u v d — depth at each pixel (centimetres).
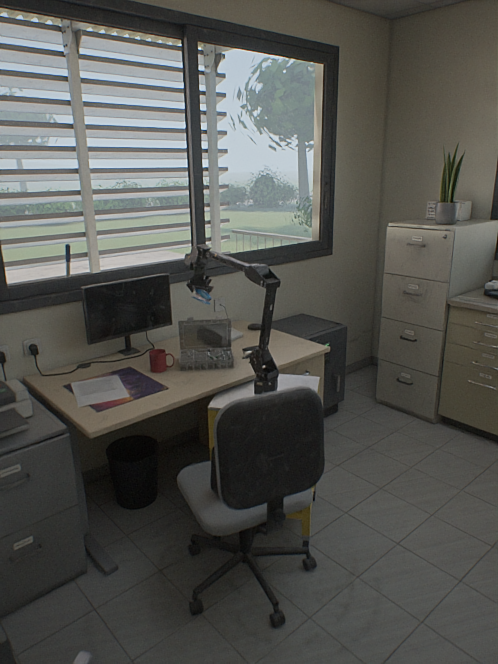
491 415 312.7
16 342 242.0
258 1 291.2
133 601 206.5
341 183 373.1
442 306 318.9
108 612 201.5
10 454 186.2
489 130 336.5
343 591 209.8
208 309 315.5
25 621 198.0
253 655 182.8
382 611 200.0
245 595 208.5
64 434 199.8
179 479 209.9
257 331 308.5
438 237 311.3
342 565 223.5
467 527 245.8
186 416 322.3
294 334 324.3
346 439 327.0
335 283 393.7
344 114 359.3
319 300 385.2
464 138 349.8
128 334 266.7
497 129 332.7
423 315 330.3
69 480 203.8
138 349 280.5
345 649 184.5
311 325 342.3
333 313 400.1
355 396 388.3
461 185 358.1
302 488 181.7
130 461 278.0
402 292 338.5
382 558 227.2
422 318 331.3
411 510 258.6
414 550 231.6
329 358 334.0
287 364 259.0
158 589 212.2
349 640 188.0
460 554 228.8
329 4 327.7
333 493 273.1
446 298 316.3
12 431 194.7
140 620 197.7
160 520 254.0
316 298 382.4
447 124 356.5
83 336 264.1
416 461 301.5
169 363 259.5
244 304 334.8
